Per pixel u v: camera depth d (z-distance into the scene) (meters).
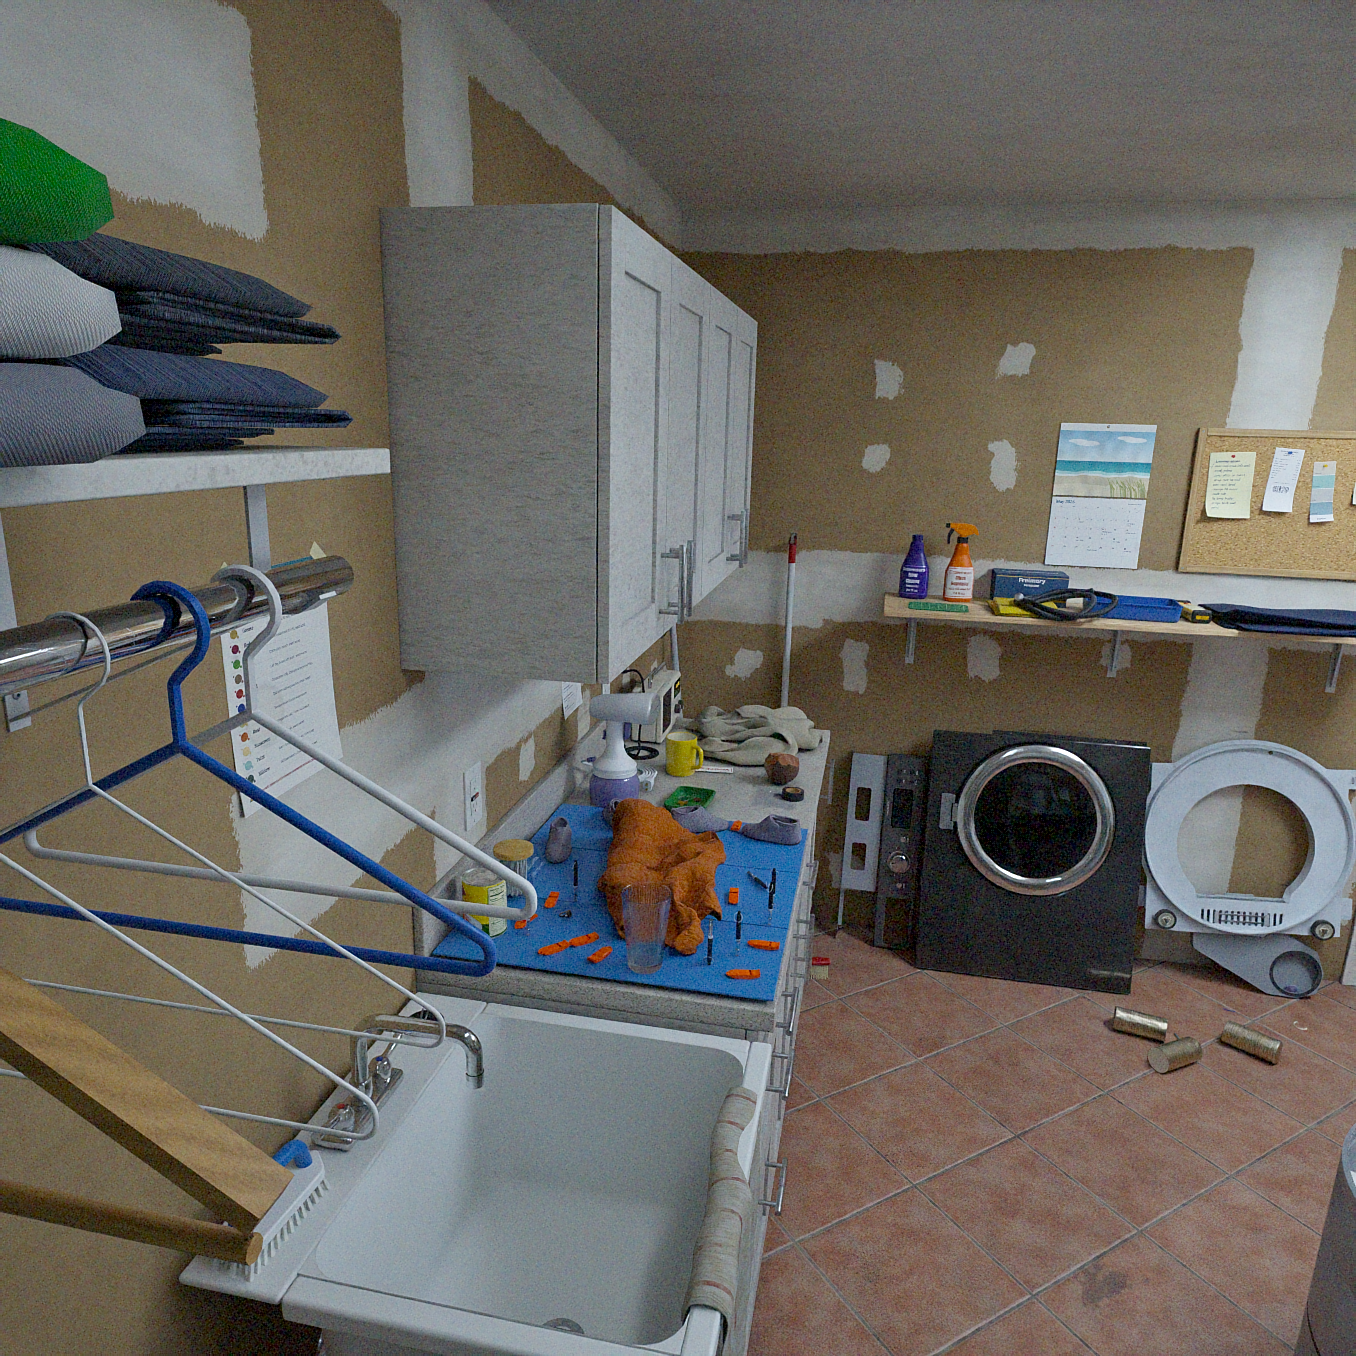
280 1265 1.092
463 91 1.570
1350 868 3.116
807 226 3.103
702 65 1.888
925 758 3.379
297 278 1.176
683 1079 1.514
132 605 0.567
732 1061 1.480
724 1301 1.060
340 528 1.311
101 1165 0.969
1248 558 3.061
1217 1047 2.955
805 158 2.526
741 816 2.274
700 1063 1.502
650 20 1.683
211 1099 1.132
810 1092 2.713
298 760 1.249
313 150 1.188
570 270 1.312
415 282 1.359
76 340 0.405
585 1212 1.575
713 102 2.104
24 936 0.858
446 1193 1.463
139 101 0.915
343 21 1.229
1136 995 3.220
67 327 0.395
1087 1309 2.060
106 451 0.425
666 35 1.746
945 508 3.223
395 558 1.467
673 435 1.752
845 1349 1.958
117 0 0.880
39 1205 0.420
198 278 0.567
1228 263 2.890
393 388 1.403
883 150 2.436
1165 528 3.099
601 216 1.289
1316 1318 1.750
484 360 1.366
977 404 3.126
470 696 1.782
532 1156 1.600
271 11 1.091
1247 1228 2.280
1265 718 3.174
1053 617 2.886
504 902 1.697
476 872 1.710
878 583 3.326
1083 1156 2.497
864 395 3.190
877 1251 2.193
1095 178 2.651
